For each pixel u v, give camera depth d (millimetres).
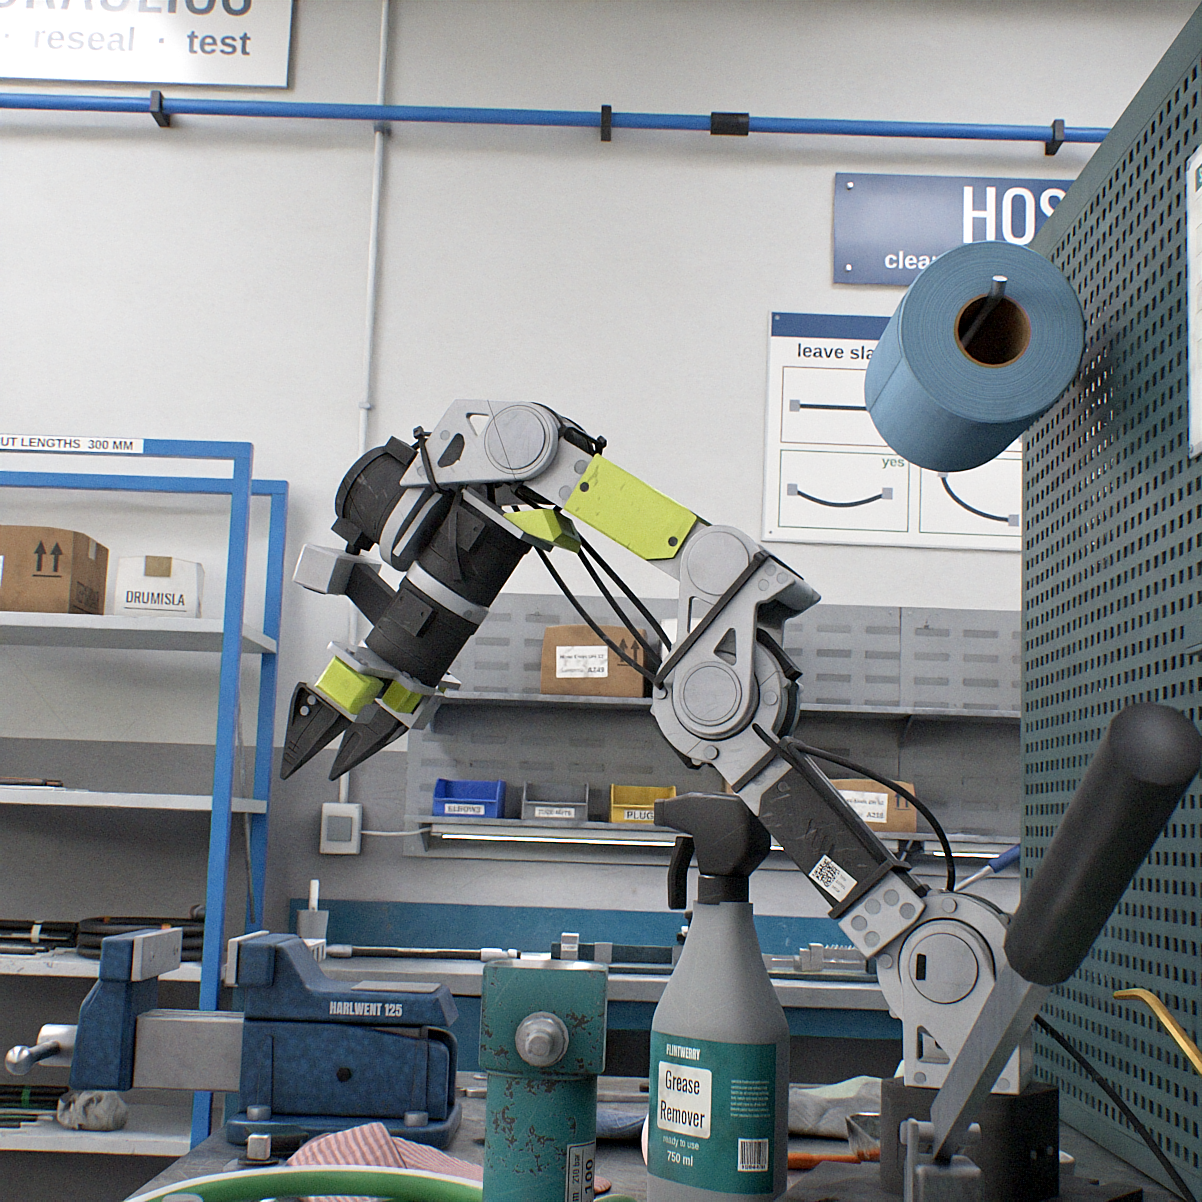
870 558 3679
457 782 3588
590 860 3583
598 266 3766
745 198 3785
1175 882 1367
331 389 3734
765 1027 1092
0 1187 3519
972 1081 573
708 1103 1090
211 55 3813
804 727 3617
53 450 3290
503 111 3736
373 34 3839
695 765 1052
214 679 3653
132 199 3792
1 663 3660
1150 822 409
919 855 3579
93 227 3784
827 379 3724
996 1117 930
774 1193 1083
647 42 3833
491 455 1082
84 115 3818
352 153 3803
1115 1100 982
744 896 1133
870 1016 2993
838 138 3802
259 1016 1382
